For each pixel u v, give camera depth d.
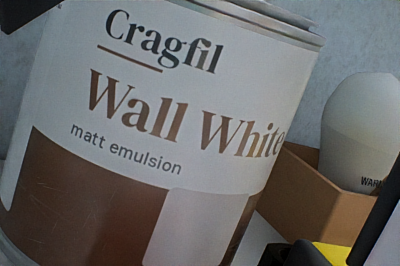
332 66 0.412
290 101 0.205
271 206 0.347
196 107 0.183
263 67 0.186
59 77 0.193
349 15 0.400
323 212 0.307
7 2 0.077
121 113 0.184
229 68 0.181
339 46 0.408
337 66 0.415
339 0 0.390
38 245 0.202
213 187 0.197
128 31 0.178
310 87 0.410
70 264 0.199
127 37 0.179
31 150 0.203
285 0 0.369
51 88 0.196
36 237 0.202
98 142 0.187
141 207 0.192
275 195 0.345
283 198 0.338
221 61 0.180
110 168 0.188
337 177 0.332
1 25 0.080
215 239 0.209
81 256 0.197
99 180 0.190
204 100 0.183
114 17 0.179
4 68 0.300
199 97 0.182
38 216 0.201
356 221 0.312
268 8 0.186
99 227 0.194
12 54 0.299
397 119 0.311
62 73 0.192
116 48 0.180
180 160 0.188
